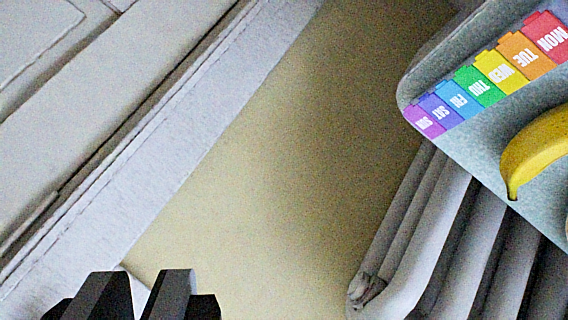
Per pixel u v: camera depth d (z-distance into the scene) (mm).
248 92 779
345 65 892
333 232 763
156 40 785
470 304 578
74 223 624
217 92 760
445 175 644
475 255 602
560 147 415
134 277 628
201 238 691
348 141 835
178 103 730
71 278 601
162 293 92
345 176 807
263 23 837
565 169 474
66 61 736
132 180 667
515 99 448
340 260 751
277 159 776
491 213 633
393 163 850
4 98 687
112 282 96
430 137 508
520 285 607
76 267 607
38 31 732
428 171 718
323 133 823
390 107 892
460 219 694
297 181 774
